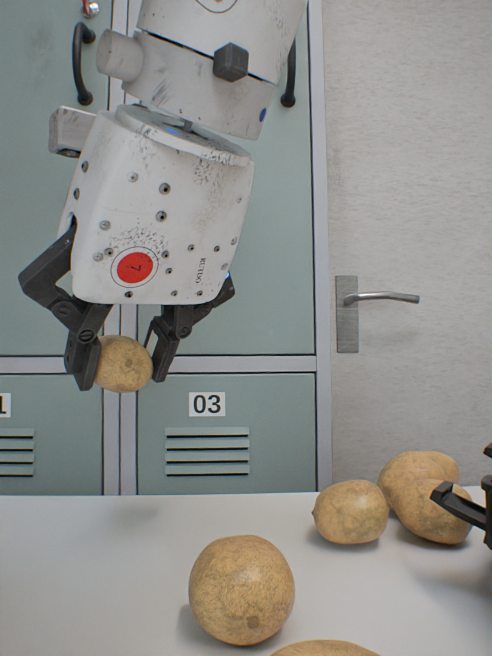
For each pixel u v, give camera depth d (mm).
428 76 888
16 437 540
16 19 570
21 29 569
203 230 251
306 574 245
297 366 561
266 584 176
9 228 554
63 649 178
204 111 198
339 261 857
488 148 885
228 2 177
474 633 186
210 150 210
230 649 180
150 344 324
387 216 867
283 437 556
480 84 893
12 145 560
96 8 574
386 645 181
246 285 564
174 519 331
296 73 583
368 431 842
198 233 251
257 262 566
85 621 199
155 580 239
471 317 863
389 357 851
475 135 885
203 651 179
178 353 556
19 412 542
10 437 540
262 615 173
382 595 221
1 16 569
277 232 570
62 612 206
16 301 550
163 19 184
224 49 179
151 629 194
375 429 842
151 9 187
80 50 529
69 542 287
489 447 314
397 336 854
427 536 274
